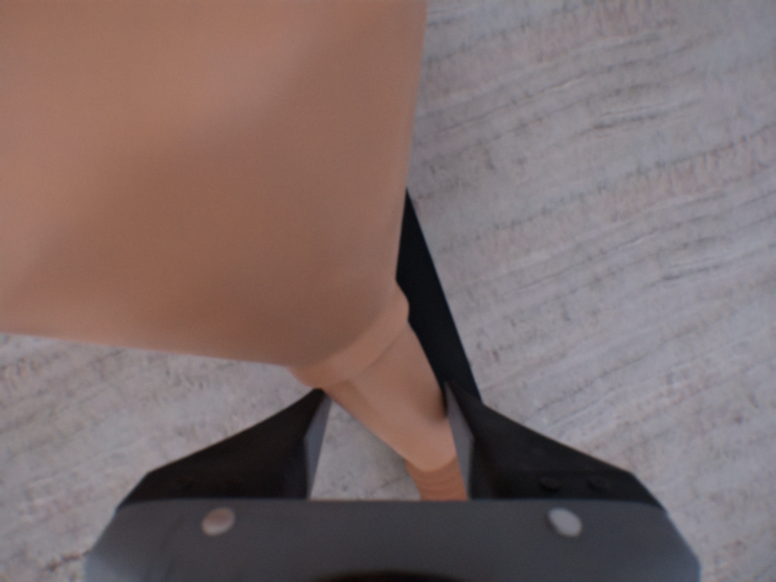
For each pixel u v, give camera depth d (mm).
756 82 199
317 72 61
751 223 207
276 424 129
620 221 201
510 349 202
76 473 189
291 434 122
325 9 58
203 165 57
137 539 72
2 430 184
